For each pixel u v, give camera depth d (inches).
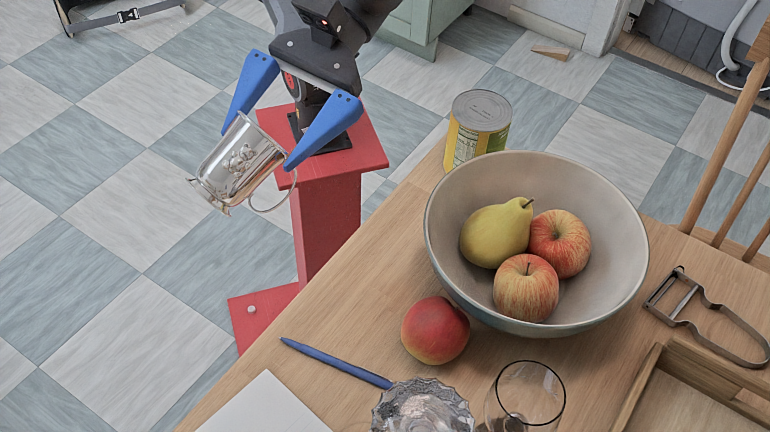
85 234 68.76
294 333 29.86
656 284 32.10
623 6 83.96
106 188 72.51
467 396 28.31
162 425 56.82
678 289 31.97
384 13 27.12
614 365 29.42
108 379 59.18
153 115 79.61
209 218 70.48
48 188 72.24
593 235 31.68
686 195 74.69
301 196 40.97
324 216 43.12
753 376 26.49
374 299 31.08
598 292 30.20
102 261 66.75
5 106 79.71
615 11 83.71
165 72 84.39
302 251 46.06
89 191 72.17
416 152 77.34
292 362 29.00
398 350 29.52
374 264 32.28
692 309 31.31
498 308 29.44
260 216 70.95
